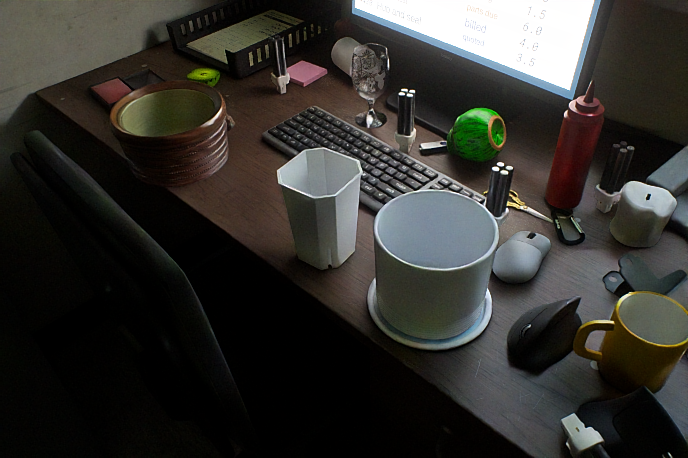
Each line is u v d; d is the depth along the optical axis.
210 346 0.716
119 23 1.387
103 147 1.151
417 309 0.706
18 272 1.487
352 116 1.173
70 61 1.344
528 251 0.814
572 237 0.888
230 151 1.096
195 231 1.866
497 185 0.852
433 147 1.061
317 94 1.245
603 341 0.694
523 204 0.944
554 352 0.719
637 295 0.680
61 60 1.329
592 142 0.855
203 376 0.764
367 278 0.840
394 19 1.148
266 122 1.168
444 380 0.709
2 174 1.348
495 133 0.991
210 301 1.174
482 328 0.754
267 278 1.211
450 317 0.713
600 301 0.793
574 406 0.677
